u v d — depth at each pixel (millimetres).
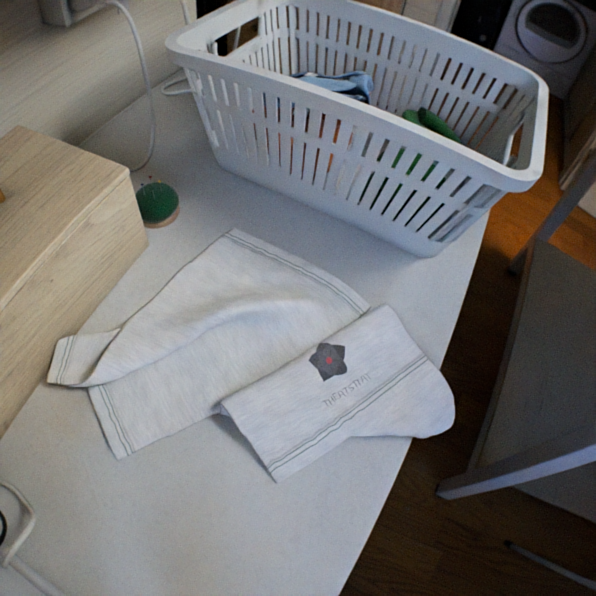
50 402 393
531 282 1223
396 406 421
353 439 412
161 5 605
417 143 364
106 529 338
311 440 393
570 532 1041
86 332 438
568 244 1670
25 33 411
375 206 493
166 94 670
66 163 392
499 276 1521
